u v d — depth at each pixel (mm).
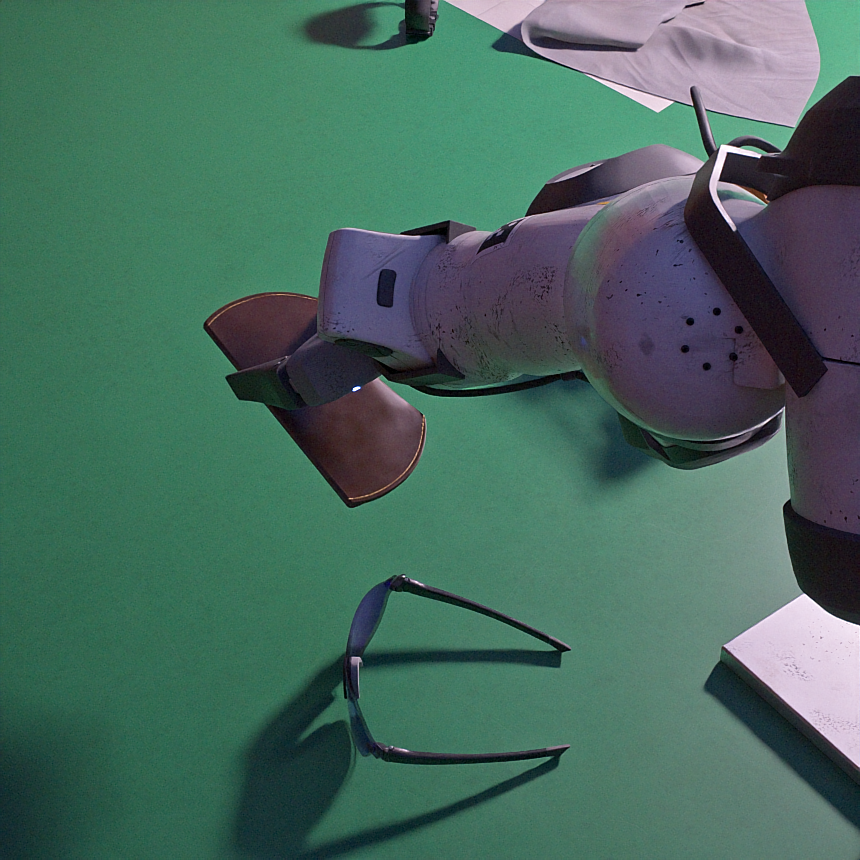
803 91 1702
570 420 1402
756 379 734
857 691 1204
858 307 676
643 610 1272
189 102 1694
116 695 1222
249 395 1216
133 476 1362
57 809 1159
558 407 1412
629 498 1345
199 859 1134
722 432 758
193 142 1651
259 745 1193
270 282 1516
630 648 1248
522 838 1144
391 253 1072
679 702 1217
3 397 1421
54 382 1432
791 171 702
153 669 1237
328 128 1665
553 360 1012
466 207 1584
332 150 1642
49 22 1787
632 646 1250
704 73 1722
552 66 1733
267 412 1409
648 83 1711
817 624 1244
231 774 1178
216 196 1596
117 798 1165
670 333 736
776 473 1363
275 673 1234
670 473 1363
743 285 716
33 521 1331
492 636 1256
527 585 1287
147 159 1633
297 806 1161
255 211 1581
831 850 1138
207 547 1313
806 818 1154
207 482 1357
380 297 1064
